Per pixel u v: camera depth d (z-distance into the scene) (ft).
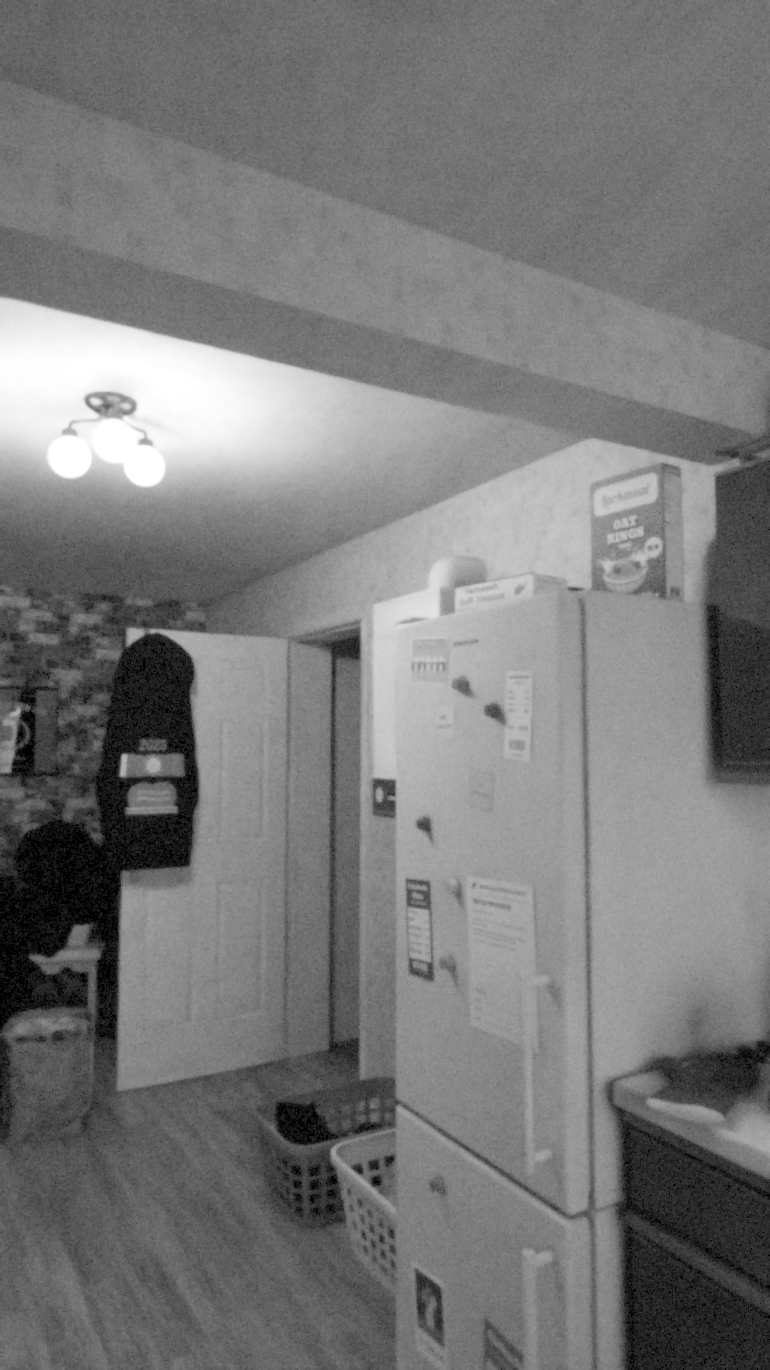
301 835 14.057
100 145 3.987
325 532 11.826
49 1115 10.731
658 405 5.735
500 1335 5.351
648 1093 4.793
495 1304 5.409
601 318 5.524
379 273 4.705
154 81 3.799
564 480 8.470
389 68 3.724
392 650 9.254
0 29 3.525
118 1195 9.492
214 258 4.231
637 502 5.967
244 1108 11.774
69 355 6.471
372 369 5.178
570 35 3.549
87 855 14.838
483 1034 5.620
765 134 4.120
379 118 4.020
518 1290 5.227
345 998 14.562
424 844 6.308
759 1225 4.218
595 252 5.108
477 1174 5.617
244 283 4.302
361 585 11.978
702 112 3.978
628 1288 5.071
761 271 5.309
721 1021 5.606
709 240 4.984
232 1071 13.109
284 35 3.552
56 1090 10.767
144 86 3.828
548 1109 5.063
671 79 3.782
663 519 5.796
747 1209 4.278
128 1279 7.999
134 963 12.485
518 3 3.396
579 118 4.018
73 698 16.171
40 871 14.454
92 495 10.097
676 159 4.297
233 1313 7.523
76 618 16.447
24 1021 11.530
